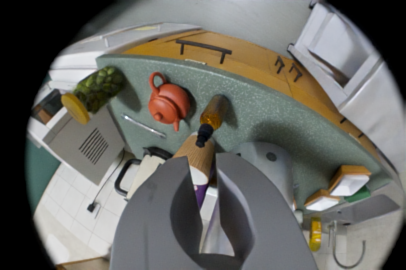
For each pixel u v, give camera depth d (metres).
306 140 0.267
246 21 0.587
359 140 0.300
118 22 0.604
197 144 0.188
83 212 0.471
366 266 0.429
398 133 0.151
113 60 0.196
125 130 0.423
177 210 0.057
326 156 0.283
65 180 0.504
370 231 0.538
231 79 0.207
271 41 0.662
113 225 0.498
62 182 0.491
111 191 0.575
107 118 0.412
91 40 0.298
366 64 0.123
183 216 0.066
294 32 0.555
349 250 0.635
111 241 0.457
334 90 0.219
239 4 0.493
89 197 0.519
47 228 0.340
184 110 0.245
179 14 0.594
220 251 0.198
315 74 0.305
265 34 0.632
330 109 0.333
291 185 0.276
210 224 0.263
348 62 0.391
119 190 0.400
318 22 0.349
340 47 0.355
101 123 0.390
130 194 0.385
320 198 0.391
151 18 0.613
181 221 0.061
